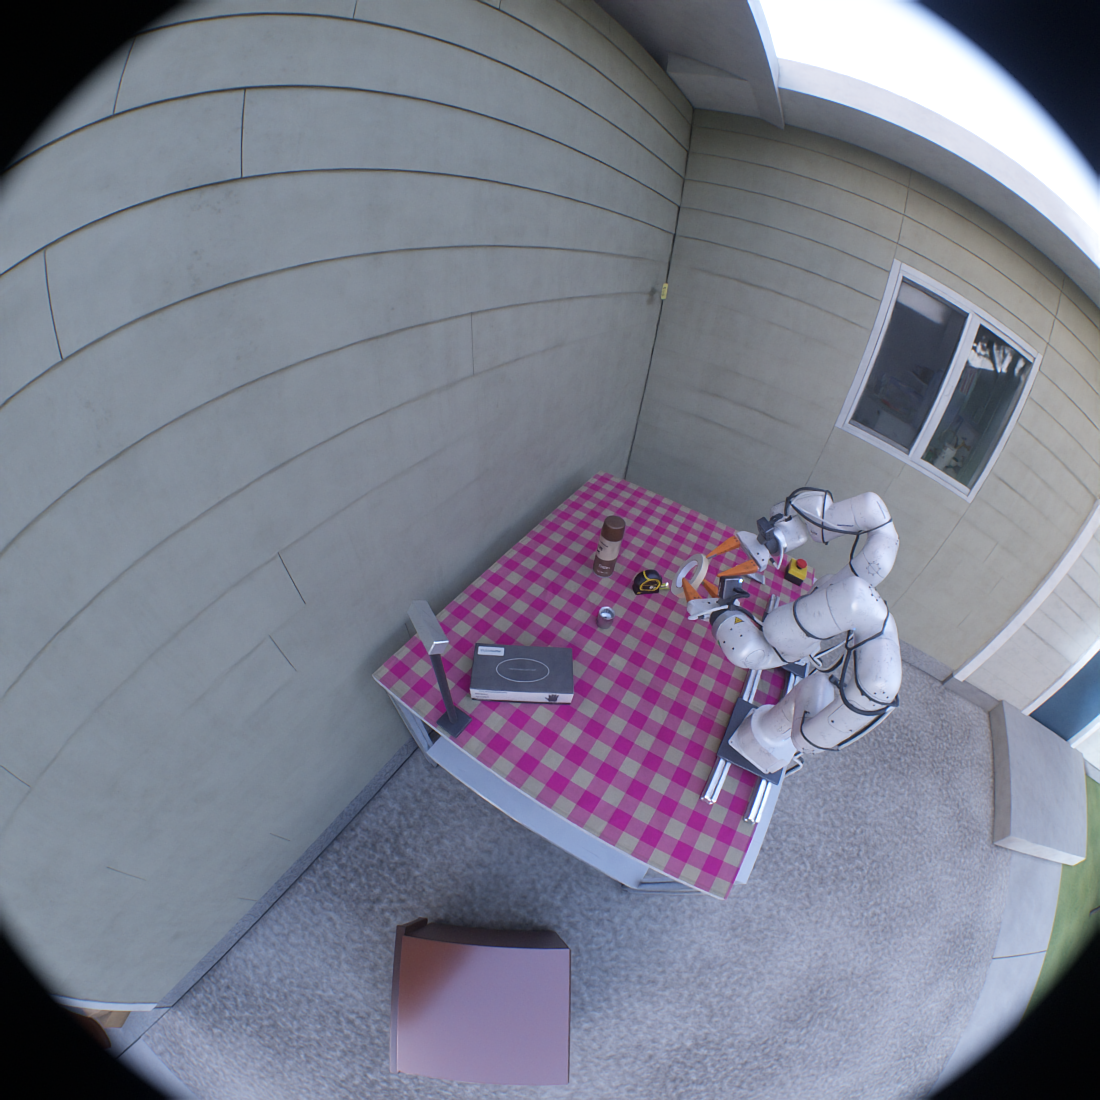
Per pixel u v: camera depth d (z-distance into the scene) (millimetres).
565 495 1733
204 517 467
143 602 400
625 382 1755
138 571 384
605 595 1172
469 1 203
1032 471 961
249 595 594
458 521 1105
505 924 1022
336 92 247
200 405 393
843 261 1121
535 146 602
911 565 1666
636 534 1388
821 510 787
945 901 788
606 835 690
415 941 679
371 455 729
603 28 404
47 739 228
